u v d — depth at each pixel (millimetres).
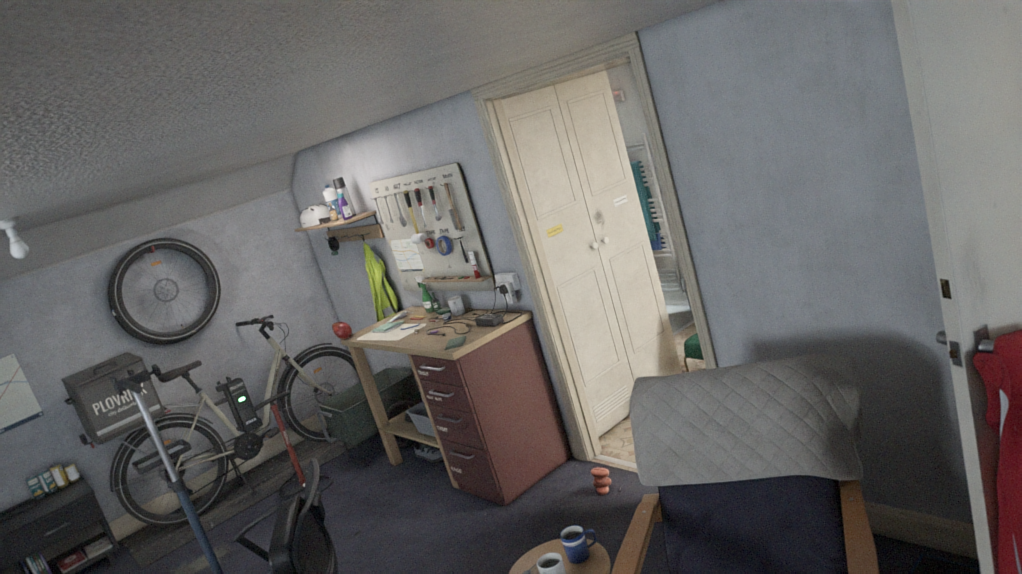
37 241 4256
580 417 3910
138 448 4783
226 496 4880
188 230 5002
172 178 3435
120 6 504
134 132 1238
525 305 3873
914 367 2422
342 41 952
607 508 3461
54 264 4484
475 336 3682
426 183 4080
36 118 826
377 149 4388
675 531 2369
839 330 2579
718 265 2864
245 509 4603
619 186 4289
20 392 4361
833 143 2352
